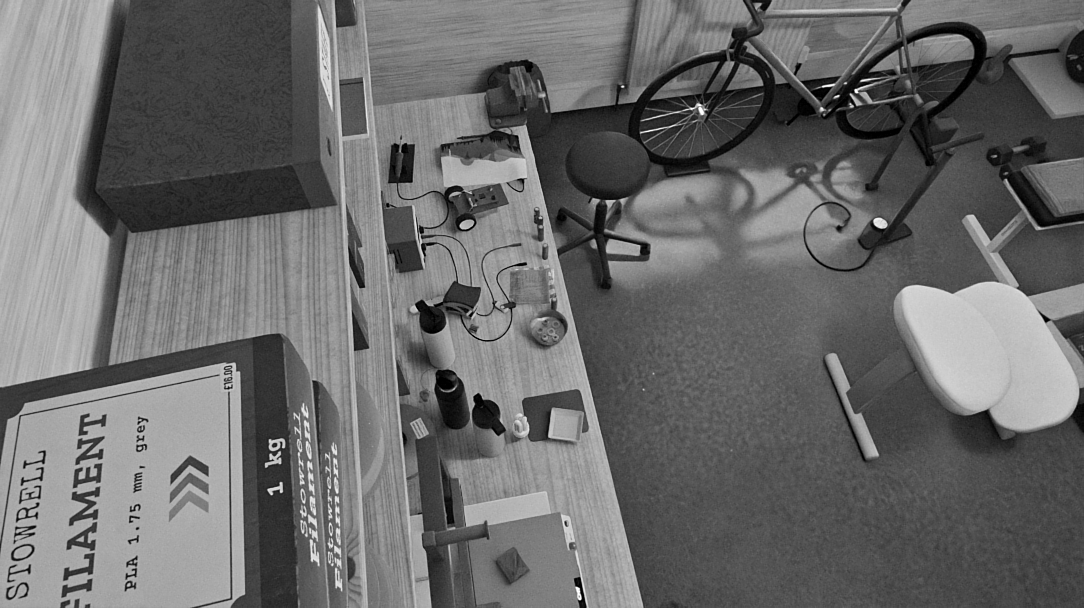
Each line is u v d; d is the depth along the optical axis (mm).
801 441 2626
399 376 1739
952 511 2496
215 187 695
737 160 3357
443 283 2027
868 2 3303
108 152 693
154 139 702
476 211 2106
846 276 3015
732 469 2567
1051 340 2354
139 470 449
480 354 1909
